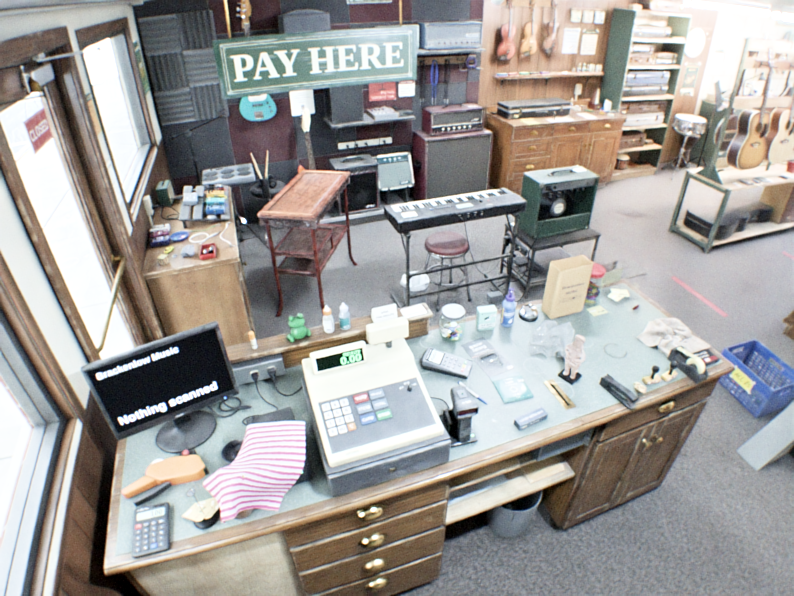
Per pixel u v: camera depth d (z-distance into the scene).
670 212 4.938
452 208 3.109
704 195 5.351
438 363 1.679
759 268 3.971
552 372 1.684
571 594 1.854
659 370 1.585
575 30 4.820
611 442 1.693
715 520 2.078
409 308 1.804
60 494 1.132
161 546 1.147
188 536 1.187
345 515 1.353
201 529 1.203
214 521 1.219
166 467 1.321
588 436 1.653
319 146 4.626
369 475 1.280
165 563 1.240
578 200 3.606
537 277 3.650
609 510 2.169
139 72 3.379
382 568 1.571
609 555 1.984
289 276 3.962
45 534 1.026
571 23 4.762
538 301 2.050
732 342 3.150
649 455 1.922
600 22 4.795
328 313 1.644
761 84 6.139
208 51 3.793
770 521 2.040
